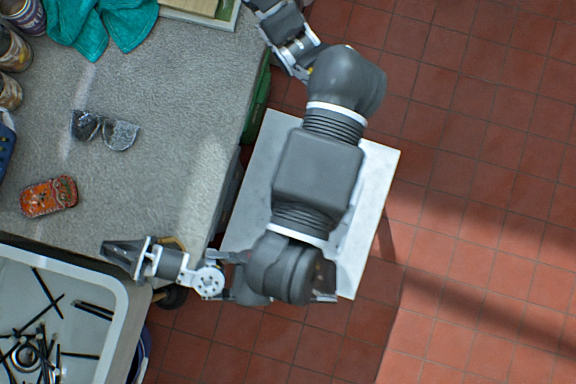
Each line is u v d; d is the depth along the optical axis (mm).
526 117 2054
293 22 1006
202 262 999
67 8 1125
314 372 1978
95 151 1127
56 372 1370
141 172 1123
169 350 1985
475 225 2021
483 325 1991
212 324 1992
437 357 1981
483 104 2059
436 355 1982
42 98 1136
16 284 1417
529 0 2092
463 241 2016
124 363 1321
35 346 1404
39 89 1138
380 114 2056
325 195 784
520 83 2065
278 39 1009
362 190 1557
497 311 1995
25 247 1306
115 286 1133
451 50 2076
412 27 2084
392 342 1986
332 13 2089
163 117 1132
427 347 1984
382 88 849
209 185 1120
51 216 1116
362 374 1977
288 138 795
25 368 1399
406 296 2000
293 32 1020
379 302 1998
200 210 1116
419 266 2009
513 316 1993
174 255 976
